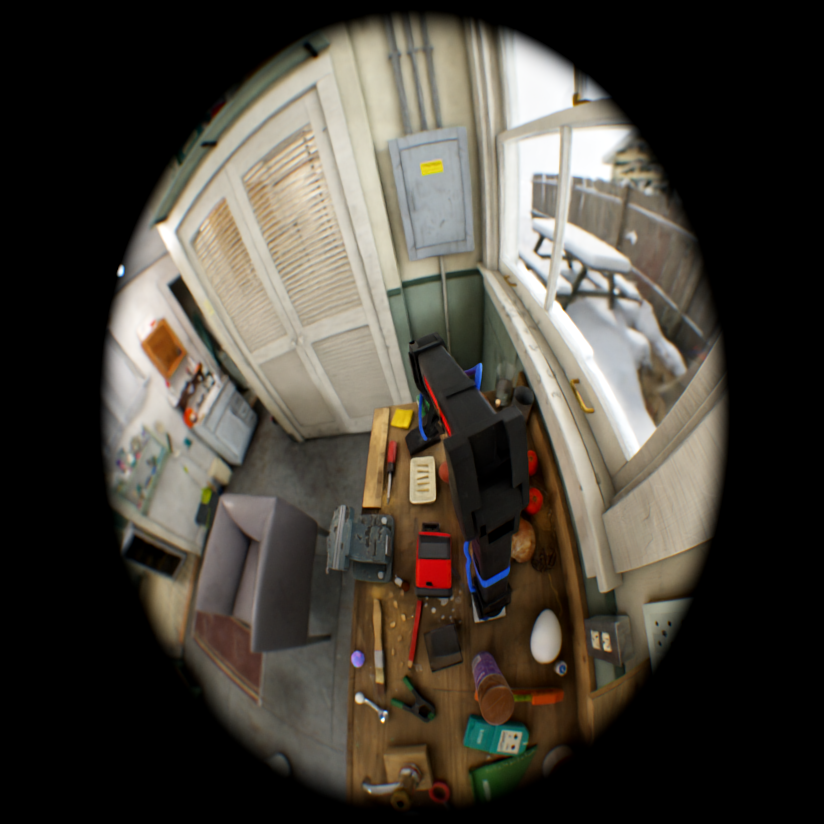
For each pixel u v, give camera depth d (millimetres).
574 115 167
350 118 501
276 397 1656
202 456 1769
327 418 1871
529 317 638
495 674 231
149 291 958
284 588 803
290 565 895
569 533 394
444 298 1157
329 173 654
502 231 743
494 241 806
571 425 393
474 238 926
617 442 282
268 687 801
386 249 924
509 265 762
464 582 461
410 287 1132
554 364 500
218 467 1868
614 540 231
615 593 216
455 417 212
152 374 1108
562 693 224
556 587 385
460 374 264
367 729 275
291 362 1403
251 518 918
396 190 779
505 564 256
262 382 1523
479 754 207
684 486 106
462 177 669
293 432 1984
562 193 309
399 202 756
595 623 223
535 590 400
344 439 1997
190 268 750
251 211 684
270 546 795
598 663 205
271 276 952
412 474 657
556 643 272
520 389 632
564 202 322
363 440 1941
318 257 939
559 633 285
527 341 572
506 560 252
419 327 1314
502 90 366
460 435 187
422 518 581
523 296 670
